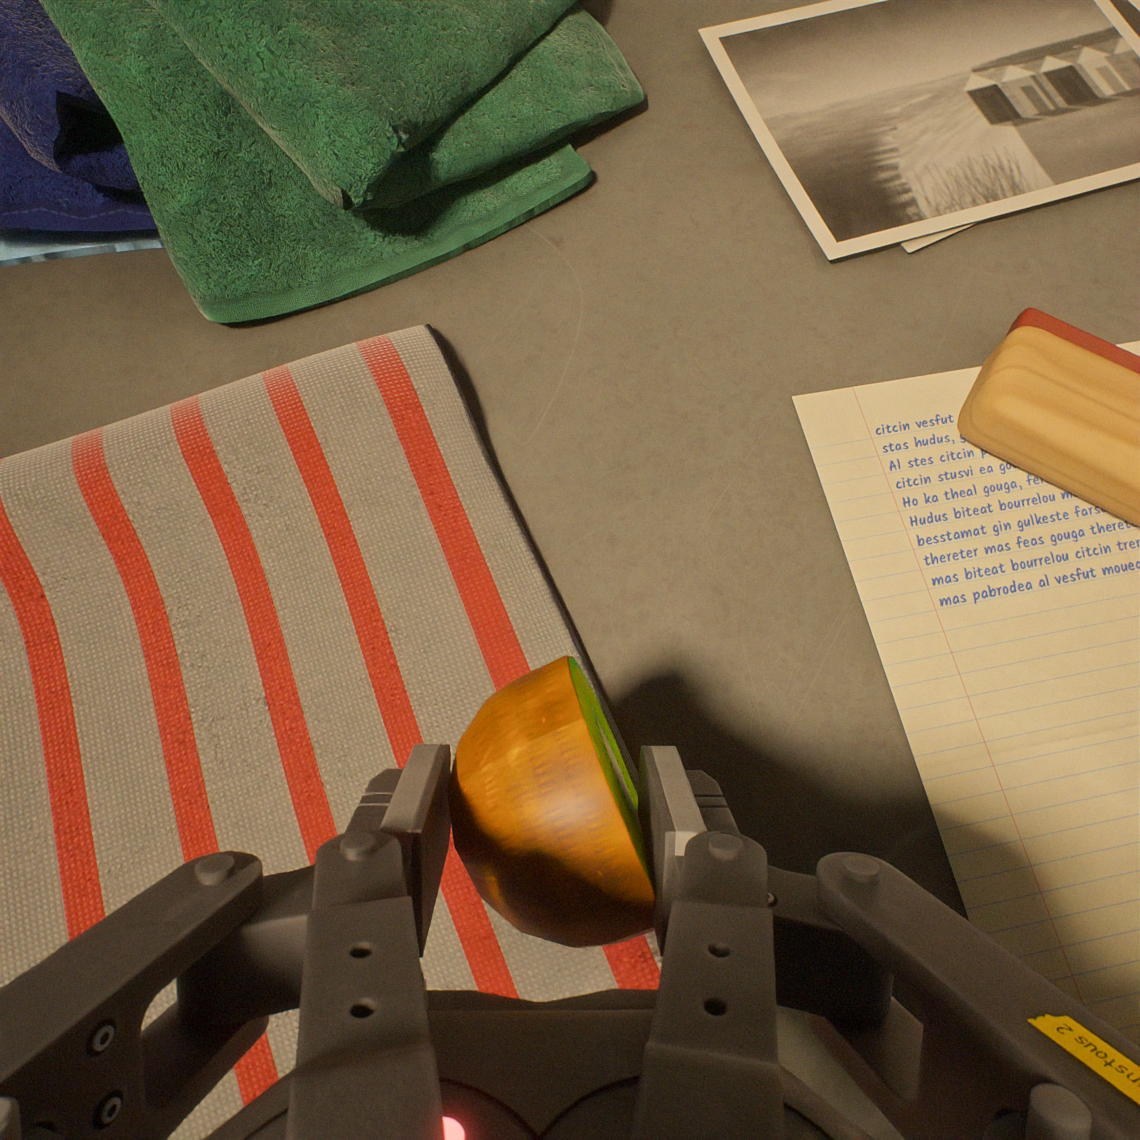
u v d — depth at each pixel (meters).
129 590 0.236
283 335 0.280
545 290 0.290
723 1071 0.070
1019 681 0.239
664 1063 0.071
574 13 0.317
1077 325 0.289
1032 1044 0.084
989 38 0.339
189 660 0.231
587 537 0.254
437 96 0.272
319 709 0.227
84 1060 0.085
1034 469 0.256
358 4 0.259
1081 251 0.302
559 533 0.255
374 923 0.093
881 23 0.341
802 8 0.342
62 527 0.234
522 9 0.296
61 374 0.272
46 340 0.277
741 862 0.117
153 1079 0.100
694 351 0.281
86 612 0.234
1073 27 0.343
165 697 0.227
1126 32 0.343
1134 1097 0.077
